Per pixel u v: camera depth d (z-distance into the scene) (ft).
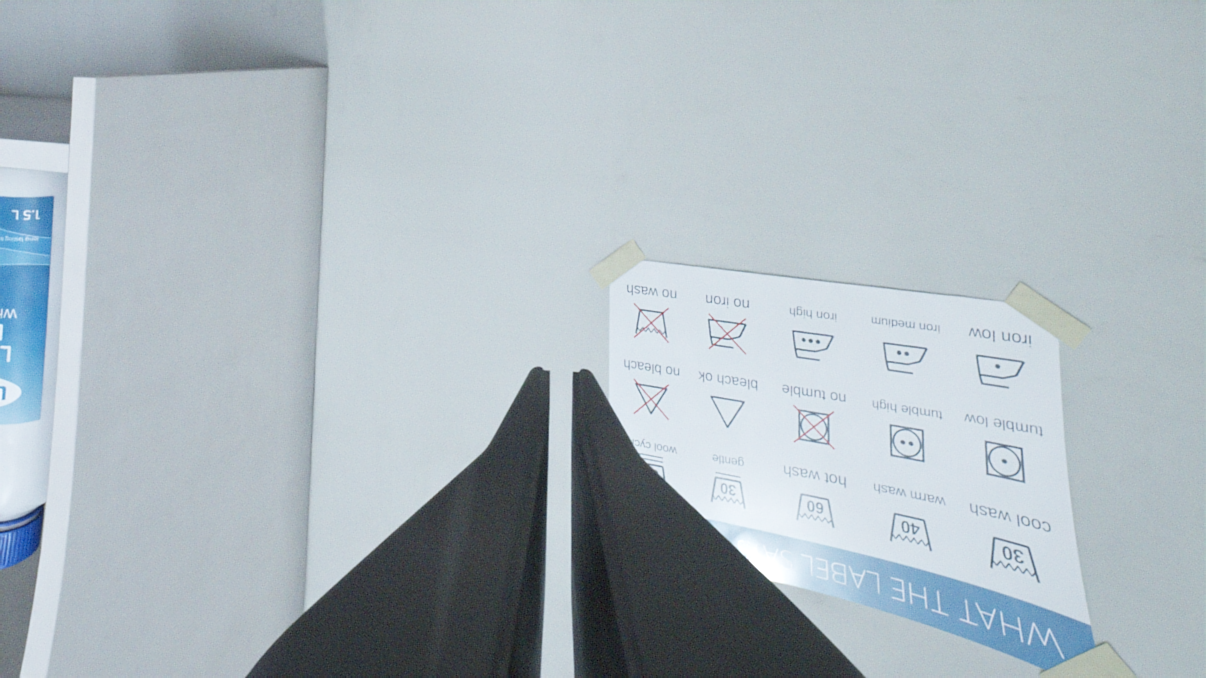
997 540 2.024
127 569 2.009
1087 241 1.987
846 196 2.162
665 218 2.313
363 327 2.614
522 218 2.453
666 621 0.258
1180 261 1.931
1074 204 1.997
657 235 2.319
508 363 2.449
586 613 0.339
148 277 2.039
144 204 2.023
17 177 2.042
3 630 2.306
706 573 0.281
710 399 2.248
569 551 2.367
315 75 2.628
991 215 2.053
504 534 0.299
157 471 2.079
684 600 0.268
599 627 0.301
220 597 2.294
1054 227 2.009
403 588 0.269
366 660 0.240
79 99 1.903
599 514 0.316
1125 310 1.959
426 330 2.541
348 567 2.595
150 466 2.058
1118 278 1.965
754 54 2.251
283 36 2.760
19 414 2.025
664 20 2.336
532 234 2.441
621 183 2.358
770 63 2.237
